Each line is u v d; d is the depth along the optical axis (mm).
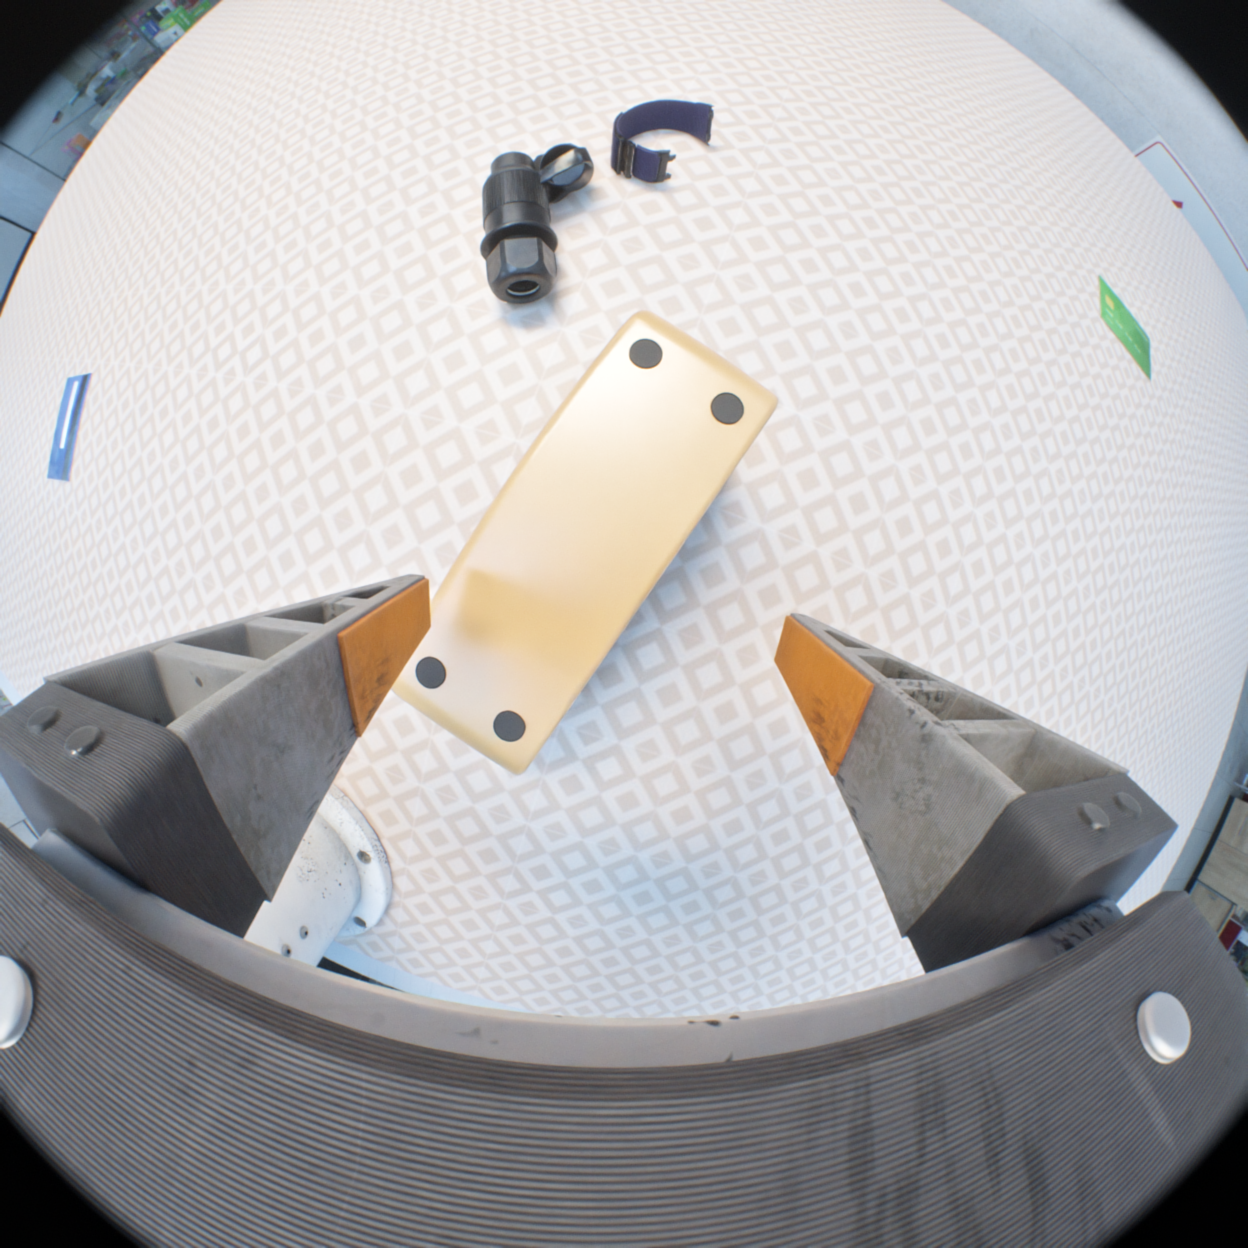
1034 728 51
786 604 197
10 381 140
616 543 114
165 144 122
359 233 163
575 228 170
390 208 162
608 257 173
